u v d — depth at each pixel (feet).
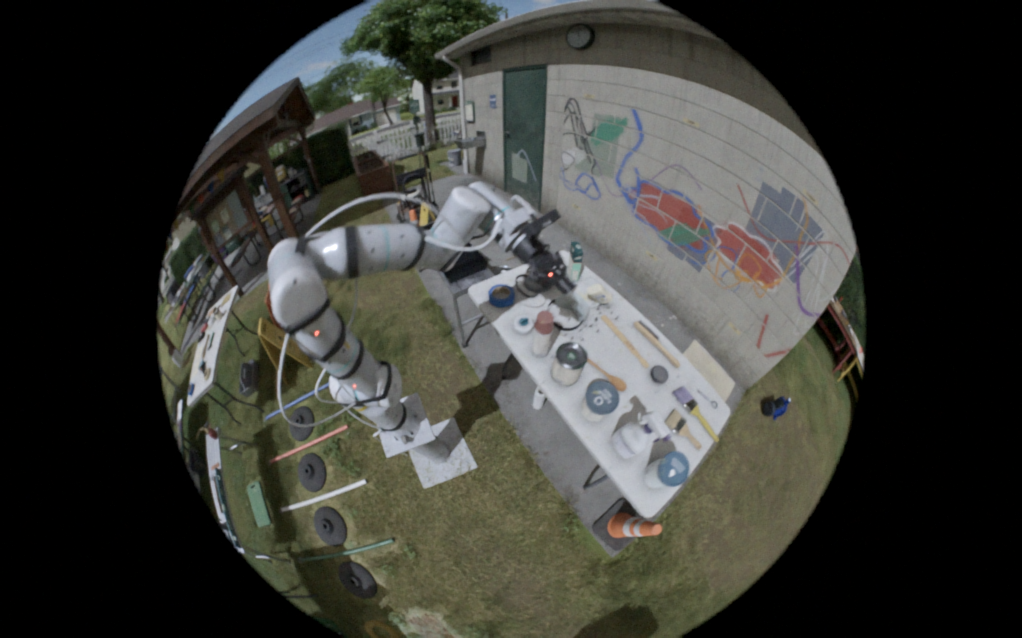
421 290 7.477
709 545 2.670
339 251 1.209
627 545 3.184
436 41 9.378
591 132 6.121
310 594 1.516
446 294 7.310
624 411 2.669
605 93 4.767
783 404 3.864
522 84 6.928
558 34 4.045
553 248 8.760
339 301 7.249
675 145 4.222
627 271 7.922
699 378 2.866
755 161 2.607
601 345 3.258
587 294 3.827
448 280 5.107
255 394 4.797
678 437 2.391
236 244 11.983
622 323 3.492
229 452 3.272
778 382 5.002
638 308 6.978
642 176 5.622
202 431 3.165
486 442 4.749
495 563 3.149
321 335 1.186
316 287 0.989
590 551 3.227
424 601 2.390
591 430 2.552
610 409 2.379
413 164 17.406
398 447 2.806
